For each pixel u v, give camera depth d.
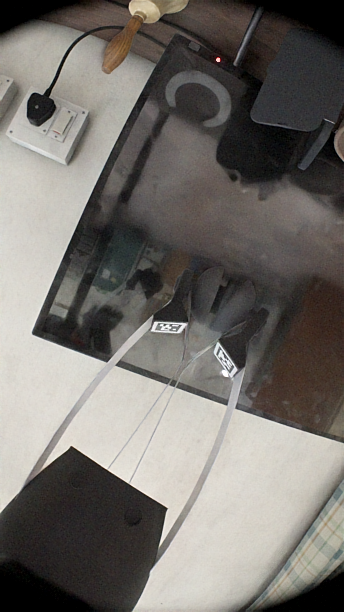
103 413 0.541
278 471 0.643
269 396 0.402
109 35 0.415
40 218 0.471
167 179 0.333
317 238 0.380
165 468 0.584
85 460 0.108
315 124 0.256
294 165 0.359
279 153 0.353
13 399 0.506
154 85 0.313
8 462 0.520
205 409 0.581
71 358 0.515
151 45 0.411
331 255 0.388
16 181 0.455
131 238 0.335
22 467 0.527
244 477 0.627
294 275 0.381
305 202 0.369
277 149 0.352
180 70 0.315
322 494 0.687
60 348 0.509
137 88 0.467
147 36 0.388
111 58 0.290
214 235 0.353
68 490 0.099
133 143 0.319
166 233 0.341
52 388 0.516
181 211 0.341
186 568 0.643
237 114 0.336
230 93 0.330
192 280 0.175
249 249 0.364
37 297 0.489
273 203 0.361
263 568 0.697
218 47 0.367
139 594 0.088
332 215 0.380
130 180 0.325
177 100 0.321
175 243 0.345
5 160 0.446
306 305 0.392
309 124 0.258
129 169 0.323
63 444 0.535
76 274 0.329
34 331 0.330
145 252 0.340
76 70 0.443
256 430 0.612
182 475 0.595
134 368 0.359
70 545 0.086
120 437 0.555
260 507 0.652
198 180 0.339
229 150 0.341
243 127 0.340
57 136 0.425
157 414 0.562
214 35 0.347
